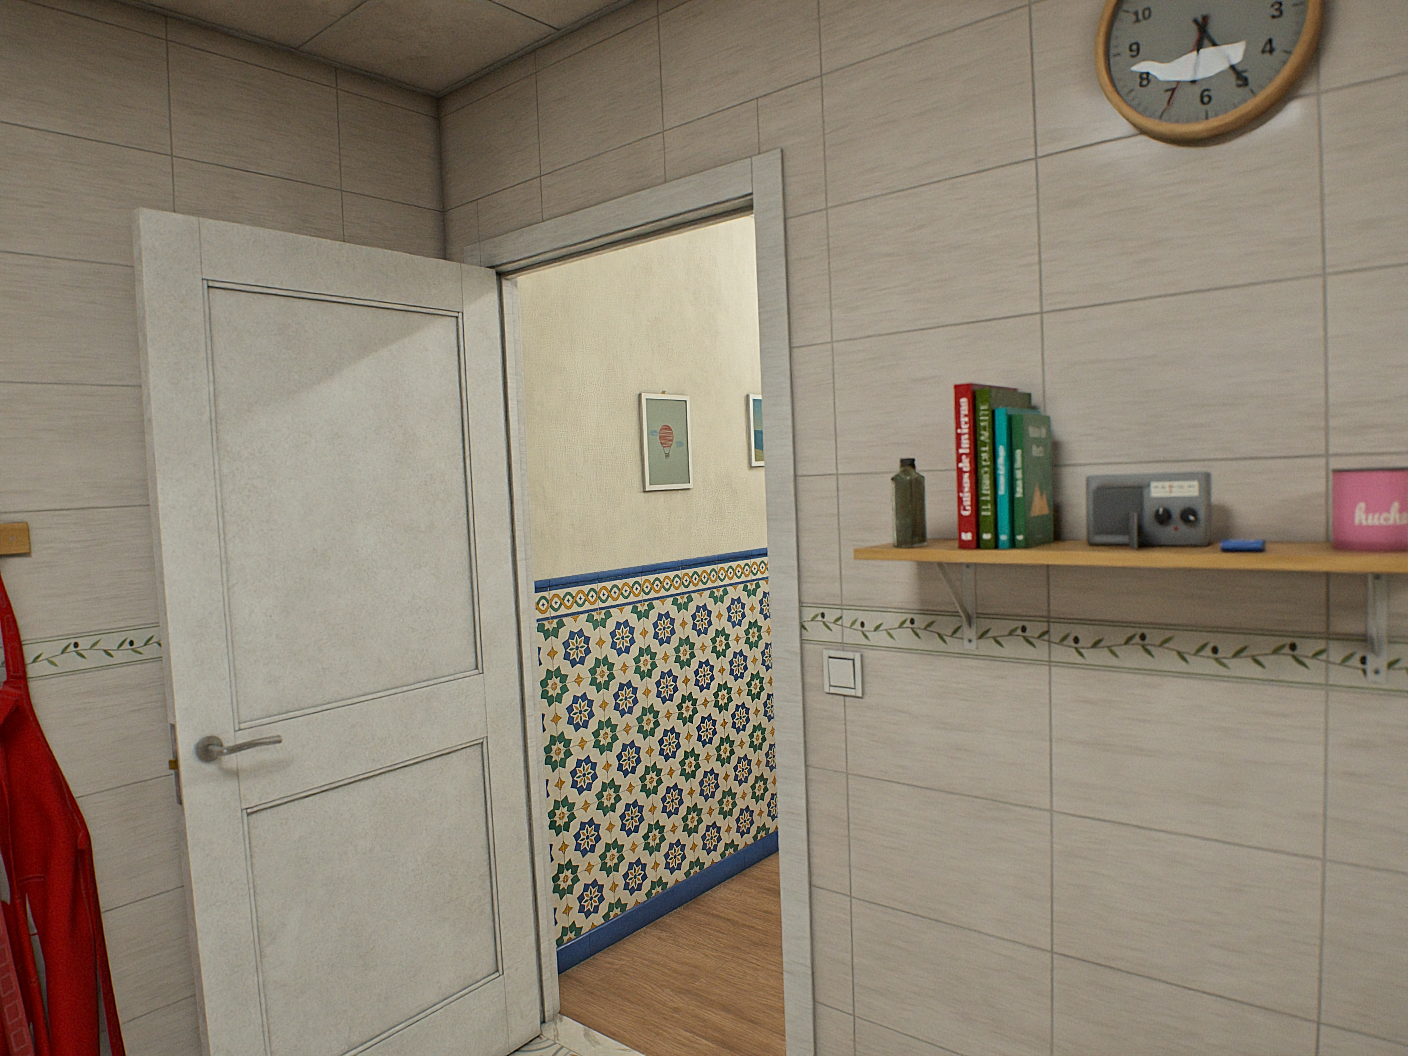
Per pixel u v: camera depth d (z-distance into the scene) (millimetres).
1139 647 1462
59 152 1810
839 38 1715
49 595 1809
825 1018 1903
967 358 1608
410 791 2197
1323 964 1323
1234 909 1397
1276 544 1282
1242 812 1382
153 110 1944
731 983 2739
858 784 1812
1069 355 1497
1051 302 1509
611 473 3007
